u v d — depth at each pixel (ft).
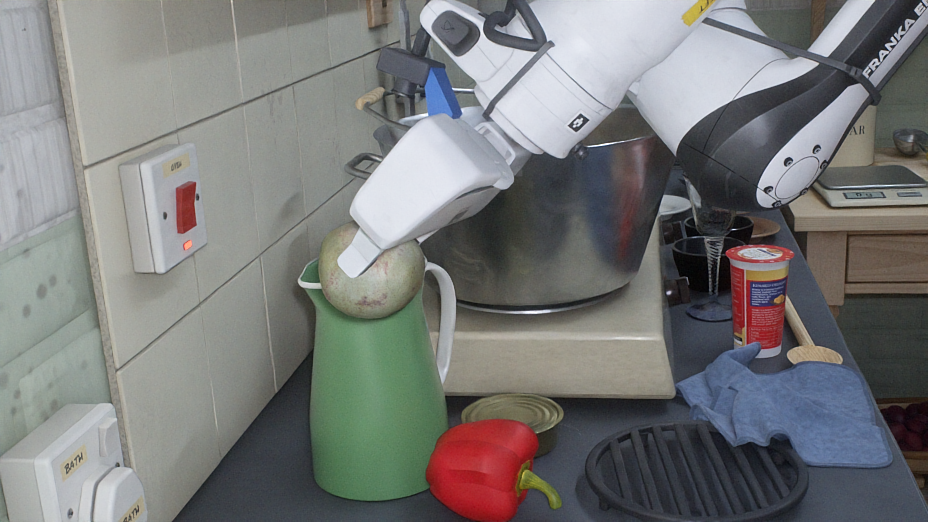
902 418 7.287
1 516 2.160
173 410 2.845
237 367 3.296
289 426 3.400
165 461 2.796
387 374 2.834
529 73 2.134
